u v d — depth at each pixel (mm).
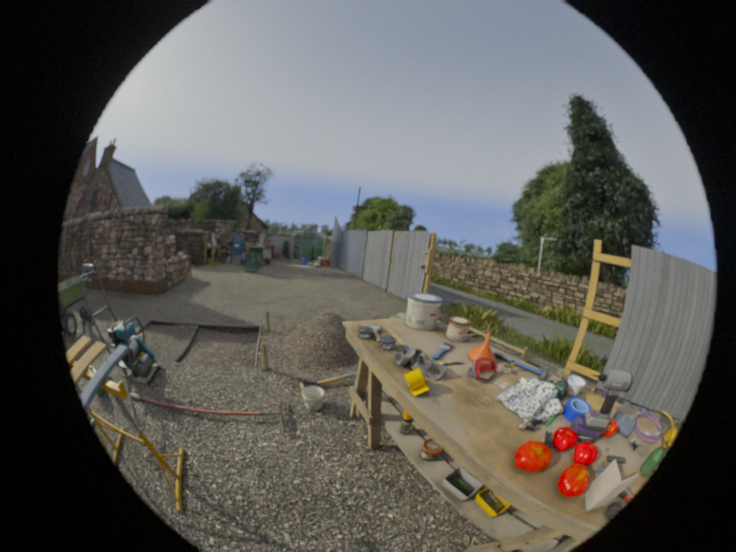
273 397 1322
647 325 830
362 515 520
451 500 474
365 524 462
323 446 983
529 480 226
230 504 307
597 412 285
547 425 399
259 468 651
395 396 706
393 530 431
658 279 723
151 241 2143
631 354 974
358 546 309
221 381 1262
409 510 567
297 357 1951
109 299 1148
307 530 349
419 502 622
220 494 333
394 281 5814
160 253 2410
